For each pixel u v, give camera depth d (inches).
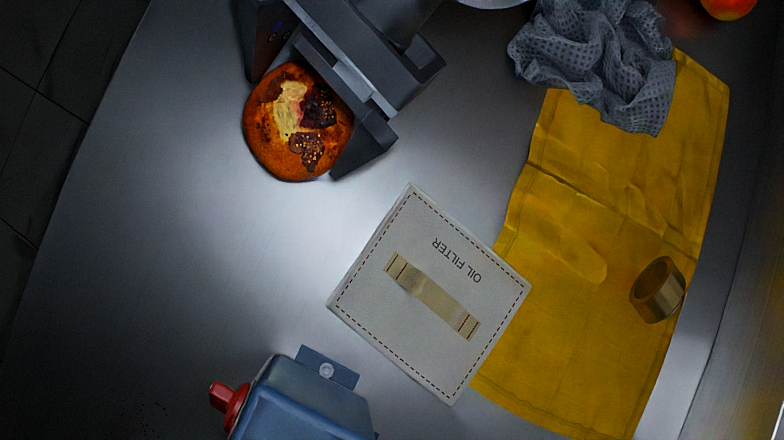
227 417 11.96
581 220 15.15
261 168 15.50
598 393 14.44
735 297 14.31
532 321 14.81
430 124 15.66
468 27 16.08
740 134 15.60
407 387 14.62
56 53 49.14
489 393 14.52
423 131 15.63
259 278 15.07
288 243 15.21
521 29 15.57
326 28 10.05
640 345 14.62
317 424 10.70
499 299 14.62
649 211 15.19
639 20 15.26
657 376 14.45
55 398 14.51
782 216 13.20
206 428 14.46
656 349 14.58
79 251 15.18
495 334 14.46
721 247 15.04
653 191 15.30
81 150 15.61
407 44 10.75
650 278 14.80
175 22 16.15
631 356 14.58
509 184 15.40
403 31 10.19
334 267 15.11
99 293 15.00
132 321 14.89
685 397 14.33
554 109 15.68
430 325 14.56
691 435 13.50
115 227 15.28
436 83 15.83
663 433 14.18
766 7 16.36
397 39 10.30
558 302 14.84
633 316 14.76
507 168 15.47
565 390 14.48
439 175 15.45
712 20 16.22
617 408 14.35
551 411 14.40
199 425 14.47
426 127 15.65
